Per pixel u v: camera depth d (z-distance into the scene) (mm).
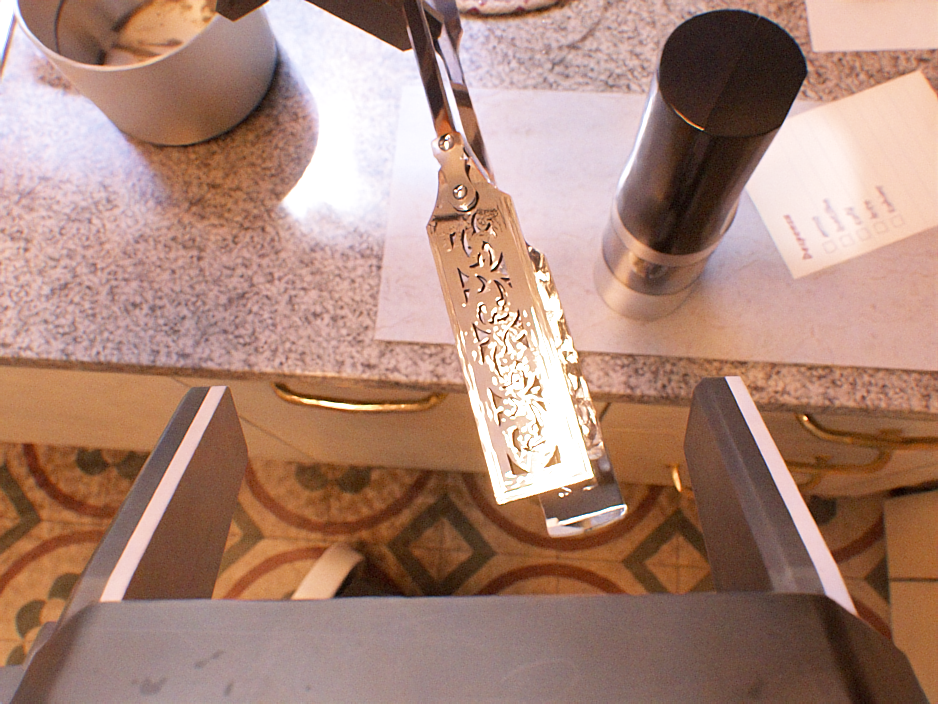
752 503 123
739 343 483
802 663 87
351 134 538
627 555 1317
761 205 507
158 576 122
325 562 1167
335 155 534
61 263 520
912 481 1018
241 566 1337
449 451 1047
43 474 1395
